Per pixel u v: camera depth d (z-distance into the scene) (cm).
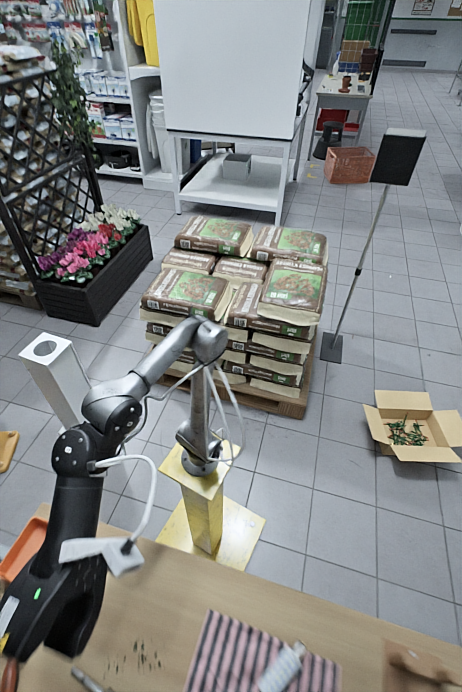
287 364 176.8
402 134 143.6
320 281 161.6
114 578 72.6
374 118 665.7
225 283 177.4
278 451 184.4
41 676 62.2
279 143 300.6
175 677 62.2
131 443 187.3
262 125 293.2
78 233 250.1
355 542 154.1
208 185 375.5
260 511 163.1
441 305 270.5
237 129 300.6
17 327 251.3
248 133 300.4
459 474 175.9
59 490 46.6
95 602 44.7
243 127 298.3
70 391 160.0
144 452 183.7
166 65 282.2
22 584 42.5
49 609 39.4
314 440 188.9
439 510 163.7
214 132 307.5
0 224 217.2
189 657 64.0
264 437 190.2
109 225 257.8
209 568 73.9
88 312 241.5
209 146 499.4
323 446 186.5
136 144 397.1
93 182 274.2
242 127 298.5
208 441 84.6
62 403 163.4
